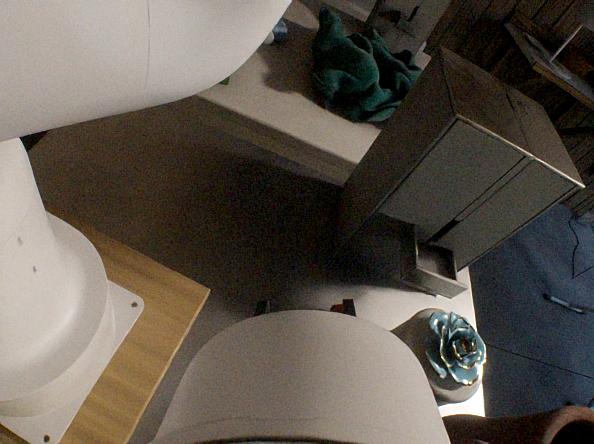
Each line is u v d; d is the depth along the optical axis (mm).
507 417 221
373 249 383
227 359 86
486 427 217
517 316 1742
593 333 1914
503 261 1961
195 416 71
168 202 371
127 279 294
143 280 299
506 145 257
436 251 363
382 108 608
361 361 82
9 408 175
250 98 528
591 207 2531
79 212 327
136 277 298
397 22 739
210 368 85
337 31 627
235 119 512
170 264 333
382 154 371
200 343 301
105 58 84
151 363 264
